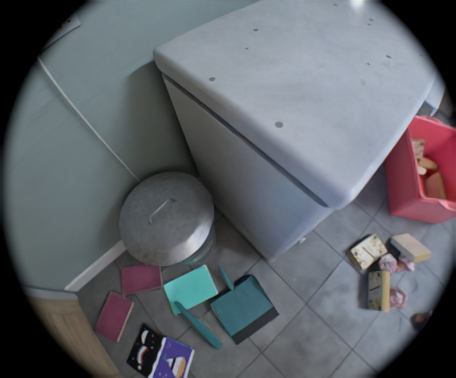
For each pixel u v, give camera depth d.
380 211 1.107
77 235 0.766
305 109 0.325
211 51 0.410
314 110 0.323
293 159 0.297
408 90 0.343
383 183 1.182
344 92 0.340
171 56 0.410
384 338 0.828
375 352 0.805
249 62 0.386
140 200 0.690
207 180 0.861
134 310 0.945
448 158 1.034
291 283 0.974
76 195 0.649
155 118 0.687
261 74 0.368
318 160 0.281
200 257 0.881
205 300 0.958
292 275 0.990
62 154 0.527
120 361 0.839
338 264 0.999
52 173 0.537
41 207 0.572
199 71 0.380
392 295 0.881
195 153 0.719
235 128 0.372
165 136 0.775
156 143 0.766
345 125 0.307
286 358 0.832
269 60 0.387
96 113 0.529
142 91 0.586
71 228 0.720
